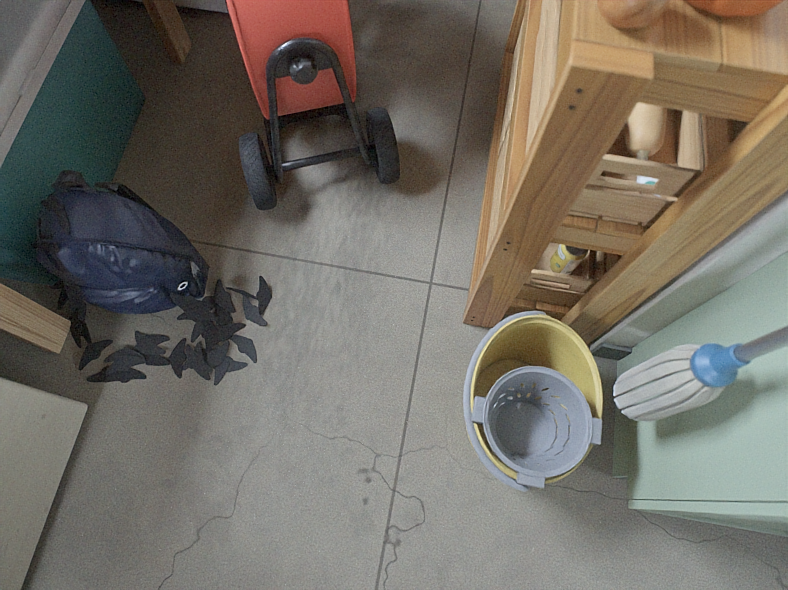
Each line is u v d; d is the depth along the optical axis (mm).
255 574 1173
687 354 785
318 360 1350
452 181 1544
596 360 1357
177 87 1661
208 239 1470
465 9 1792
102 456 1259
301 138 1594
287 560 1184
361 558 1187
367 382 1331
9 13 1159
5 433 998
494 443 1005
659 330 1148
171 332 1373
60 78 1251
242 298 1396
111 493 1230
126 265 1109
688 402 800
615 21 547
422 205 1515
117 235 1088
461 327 1385
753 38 565
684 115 939
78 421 1225
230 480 1244
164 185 1531
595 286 1101
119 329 1374
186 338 1367
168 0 1541
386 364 1348
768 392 754
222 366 1336
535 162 711
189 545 1192
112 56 1438
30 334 1231
